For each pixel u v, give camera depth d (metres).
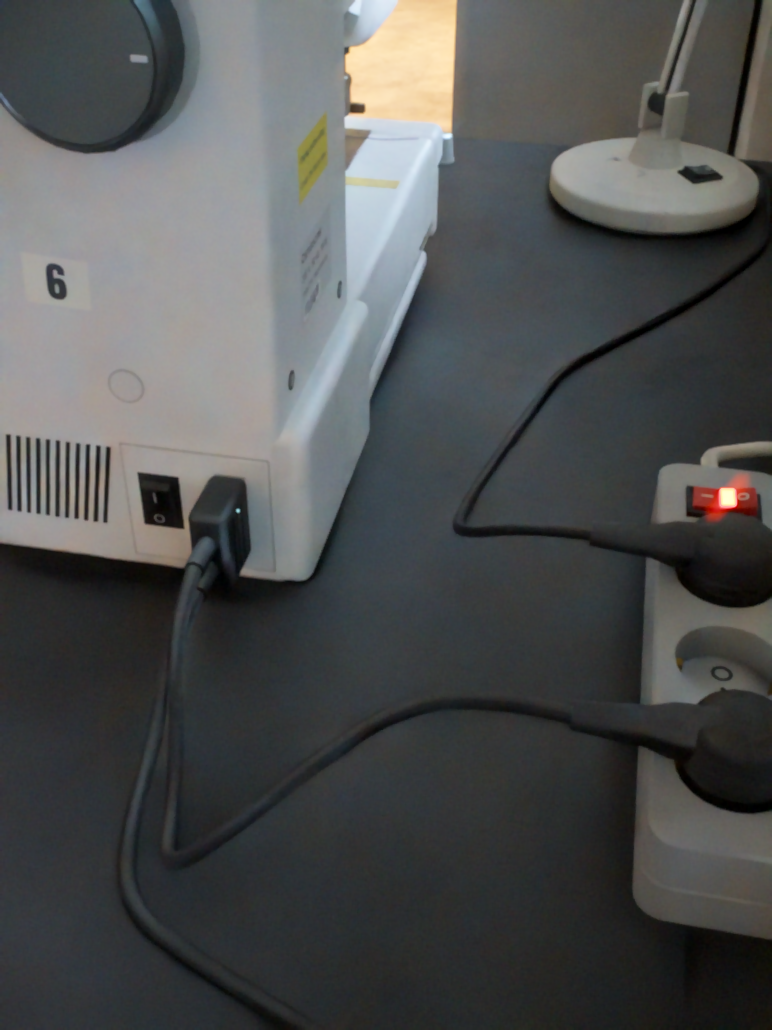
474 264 0.791
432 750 0.445
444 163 0.939
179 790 0.416
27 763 0.439
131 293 0.439
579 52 1.851
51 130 0.384
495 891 0.395
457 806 0.424
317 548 0.509
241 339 0.441
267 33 0.382
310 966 0.372
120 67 0.367
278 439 0.465
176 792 0.415
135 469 0.486
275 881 0.398
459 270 0.784
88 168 0.412
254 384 0.451
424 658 0.485
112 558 0.522
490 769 0.438
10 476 0.503
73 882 0.397
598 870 0.402
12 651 0.487
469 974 0.370
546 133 1.935
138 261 0.430
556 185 0.862
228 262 0.423
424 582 0.524
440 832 0.414
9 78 0.376
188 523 0.498
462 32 1.869
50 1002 0.362
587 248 0.813
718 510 0.494
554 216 0.858
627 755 0.444
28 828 0.415
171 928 0.383
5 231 0.434
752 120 1.725
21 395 0.477
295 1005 0.362
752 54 1.823
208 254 0.423
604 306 0.743
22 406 0.480
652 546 0.456
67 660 0.483
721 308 0.742
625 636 0.497
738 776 0.364
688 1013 0.360
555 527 0.468
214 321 0.438
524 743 0.448
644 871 0.379
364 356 0.559
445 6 4.309
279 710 0.461
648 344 0.703
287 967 0.372
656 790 0.378
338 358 0.515
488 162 0.946
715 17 1.783
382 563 0.535
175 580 0.524
